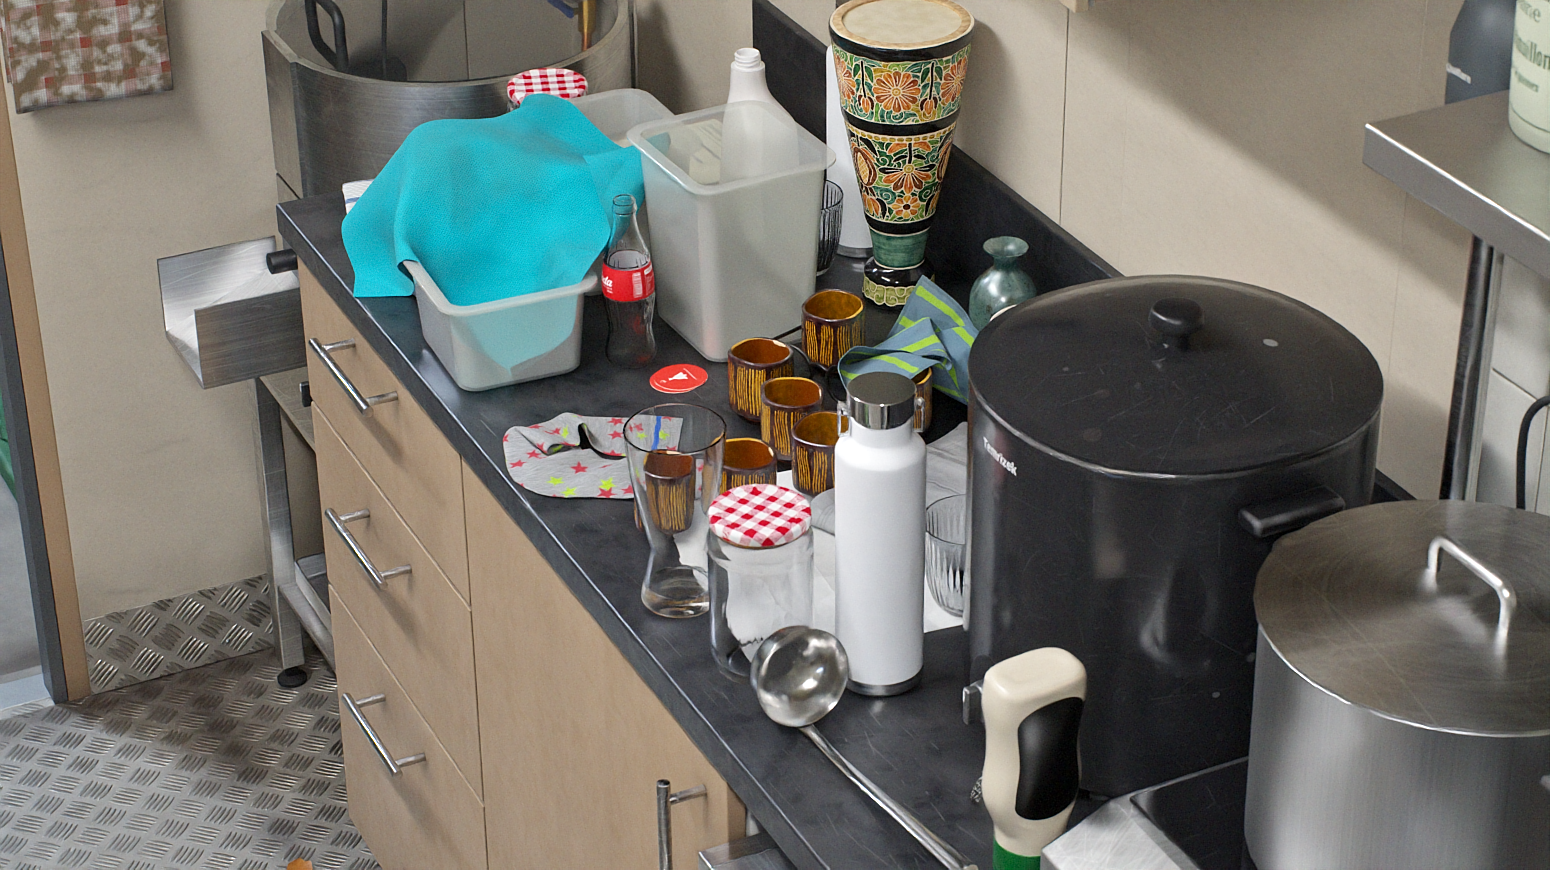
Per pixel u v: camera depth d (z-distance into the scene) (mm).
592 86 3696
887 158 3154
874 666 2642
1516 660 2143
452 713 3379
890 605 2613
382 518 3452
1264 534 2364
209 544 4310
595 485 2948
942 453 2989
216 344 3753
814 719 2624
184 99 4005
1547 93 2080
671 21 3924
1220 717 2472
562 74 3405
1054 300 2576
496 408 3087
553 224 3190
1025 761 2375
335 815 4098
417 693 3486
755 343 3068
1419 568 2239
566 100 3339
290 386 4013
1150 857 2321
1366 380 2468
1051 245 3125
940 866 2463
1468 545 2266
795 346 3094
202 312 3726
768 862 2665
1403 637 2166
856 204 3324
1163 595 2411
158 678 4369
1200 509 2374
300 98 3683
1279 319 2528
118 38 3850
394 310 3264
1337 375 2459
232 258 3876
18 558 4638
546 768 3120
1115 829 2353
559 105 3331
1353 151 2660
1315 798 2185
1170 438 2380
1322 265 2740
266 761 4201
